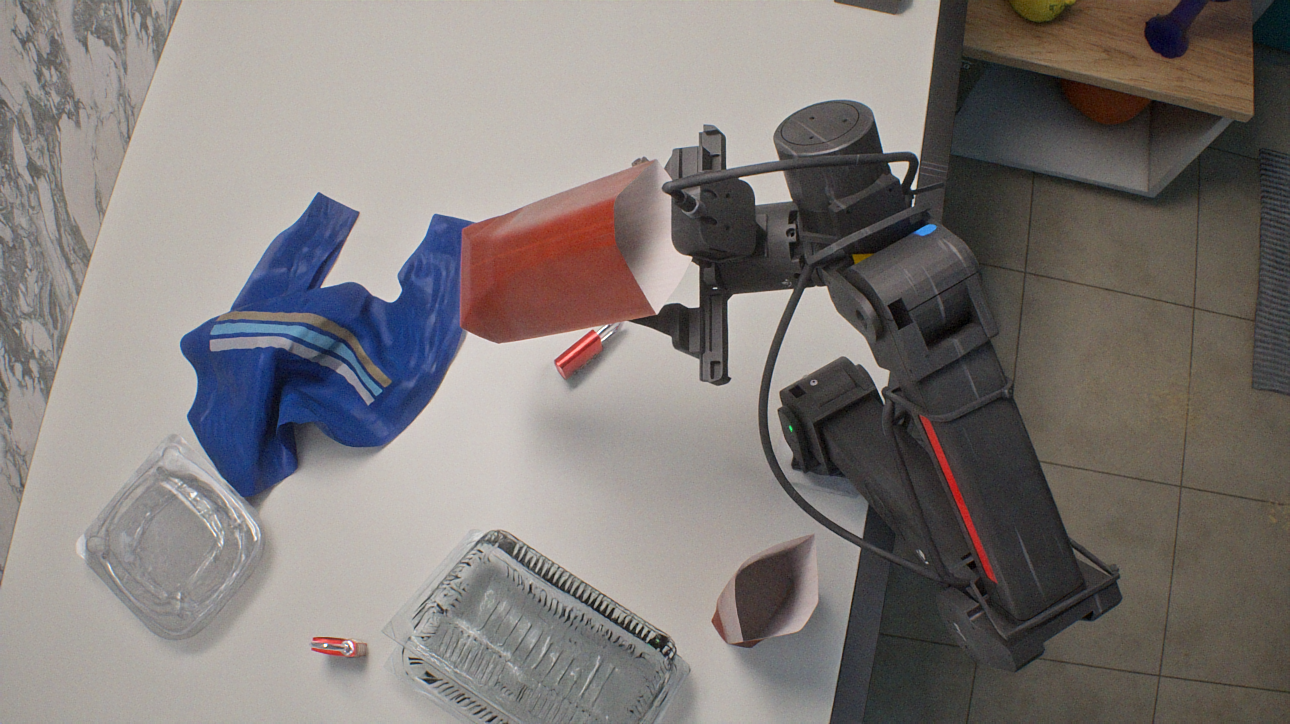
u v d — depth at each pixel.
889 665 1.918
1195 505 1.985
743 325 1.166
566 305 0.797
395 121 1.215
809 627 1.097
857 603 1.105
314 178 1.199
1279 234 2.099
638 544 1.114
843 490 1.111
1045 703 1.903
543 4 1.250
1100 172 2.040
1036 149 2.048
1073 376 2.040
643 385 1.151
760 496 1.126
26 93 0.989
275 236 1.184
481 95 1.223
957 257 0.680
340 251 1.180
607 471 1.130
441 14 1.246
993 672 1.916
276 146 1.208
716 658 1.089
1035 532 0.718
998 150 2.046
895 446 0.747
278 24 1.243
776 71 1.233
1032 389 2.033
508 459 1.132
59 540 1.105
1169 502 1.986
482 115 1.218
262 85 1.225
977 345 0.688
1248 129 2.164
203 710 1.069
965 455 0.701
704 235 0.696
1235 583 1.952
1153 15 1.705
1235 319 2.069
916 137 1.217
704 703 1.079
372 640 1.089
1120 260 2.093
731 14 1.249
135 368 1.149
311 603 1.096
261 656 1.083
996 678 1.913
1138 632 1.932
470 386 1.149
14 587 1.093
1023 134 2.055
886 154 0.680
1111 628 1.933
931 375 0.689
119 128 1.181
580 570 1.107
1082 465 2.001
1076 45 1.688
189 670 1.078
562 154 1.208
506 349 1.158
